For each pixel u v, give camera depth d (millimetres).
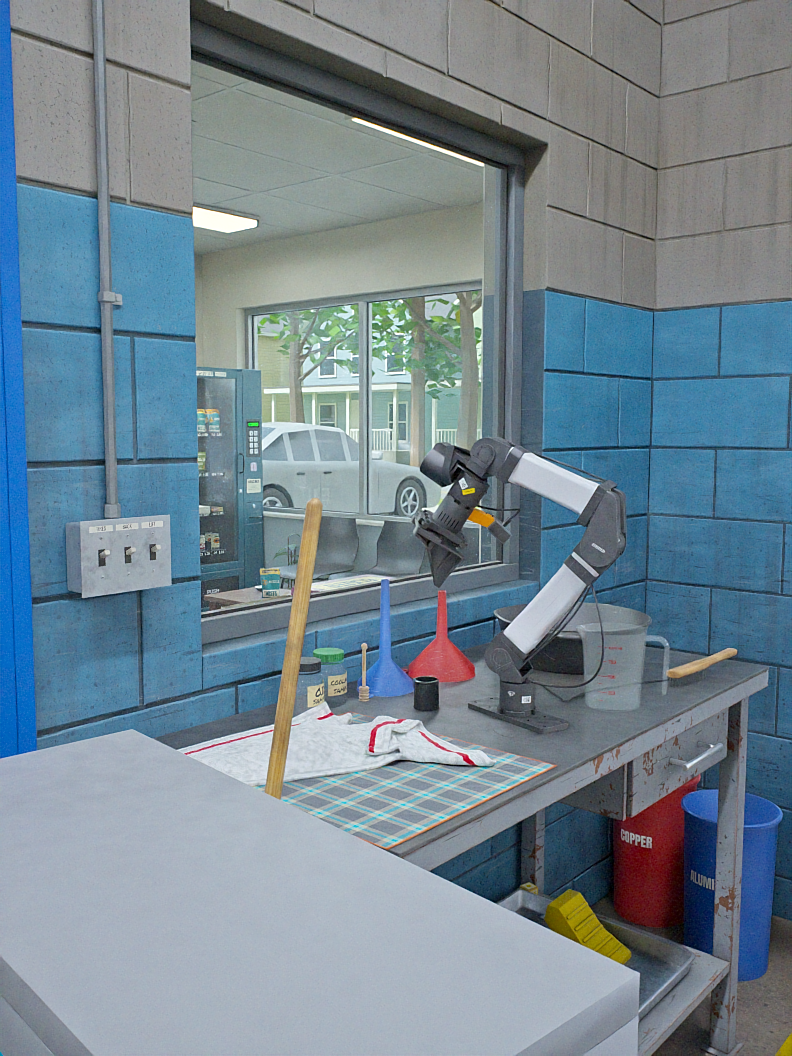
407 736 1573
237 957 560
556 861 2675
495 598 2363
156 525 1538
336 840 719
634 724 1699
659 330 2887
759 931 2452
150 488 1586
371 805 1328
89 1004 514
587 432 2646
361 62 1890
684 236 2819
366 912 612
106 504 1511
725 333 2758
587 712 1770
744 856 2414
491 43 2201
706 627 2861
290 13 1744
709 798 2634
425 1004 514
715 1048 2183
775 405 2683
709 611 2856
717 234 2757
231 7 1645
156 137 1550
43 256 1418
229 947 571
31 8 1379
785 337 2651
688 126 2784
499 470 1673
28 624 1426
